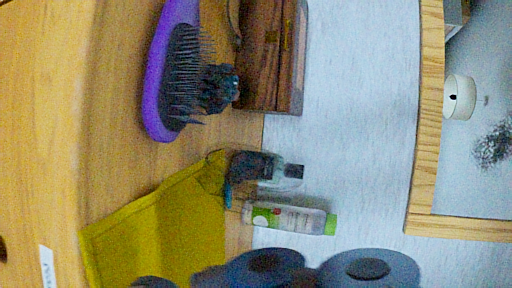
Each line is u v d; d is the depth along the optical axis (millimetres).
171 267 271
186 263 303
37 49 185
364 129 529
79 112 155
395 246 513
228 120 388
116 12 170
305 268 61
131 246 210
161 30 202
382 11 509
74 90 153
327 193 553
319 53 551
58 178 158
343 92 539
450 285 476
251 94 380
